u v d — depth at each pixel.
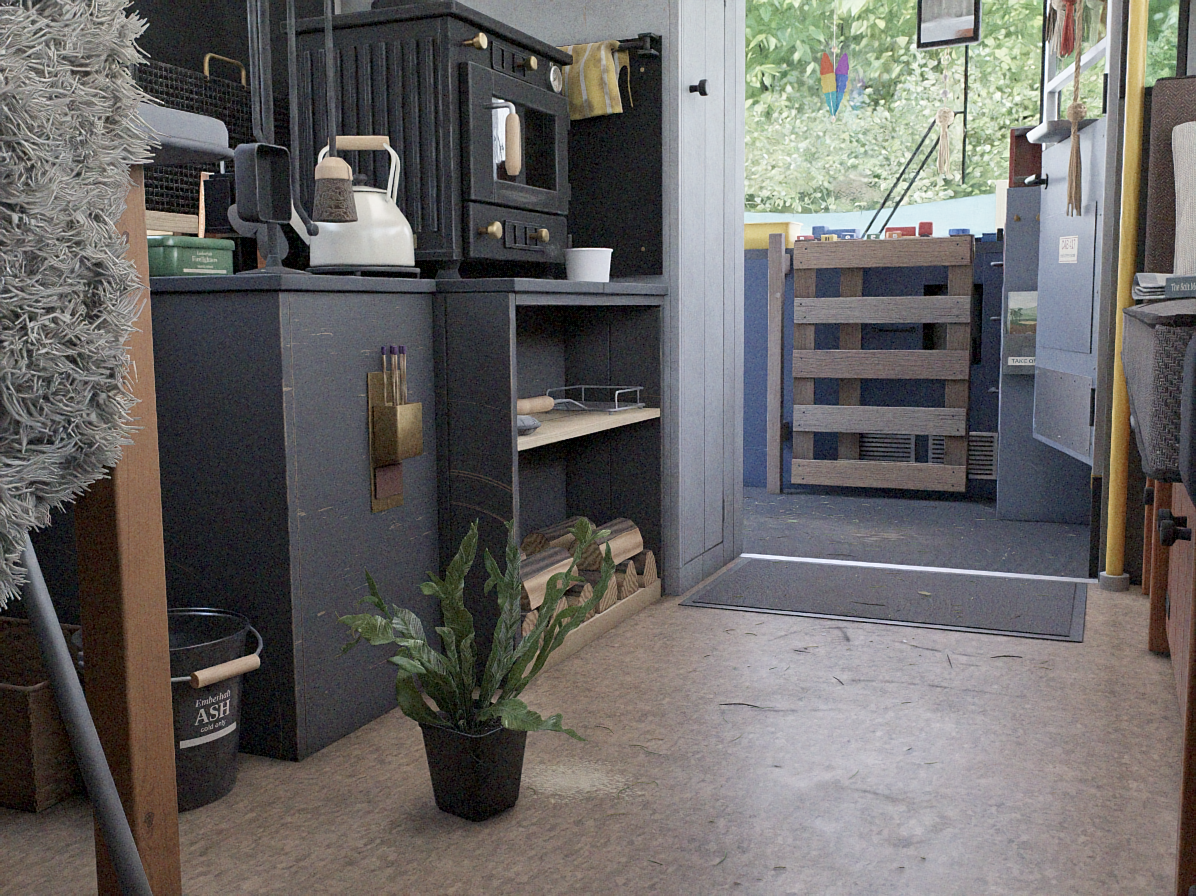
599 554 2.141
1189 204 2.095
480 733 1.348
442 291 1.772
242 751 1.561
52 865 1.248
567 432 1.940
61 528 1.645
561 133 2.193
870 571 2.577
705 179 2.444
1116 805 1.371
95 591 1.092
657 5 2.272
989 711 1.694
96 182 0.783
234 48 2.239
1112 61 2.395
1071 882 1.189
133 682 1.095
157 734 1.126
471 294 1.756
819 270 3.693
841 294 3.616
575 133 2.354
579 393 2.405
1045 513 3.168
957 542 2.914
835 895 1.167
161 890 1.138
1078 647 2.007
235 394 1.499
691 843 1.284
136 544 1.092
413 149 1.897
